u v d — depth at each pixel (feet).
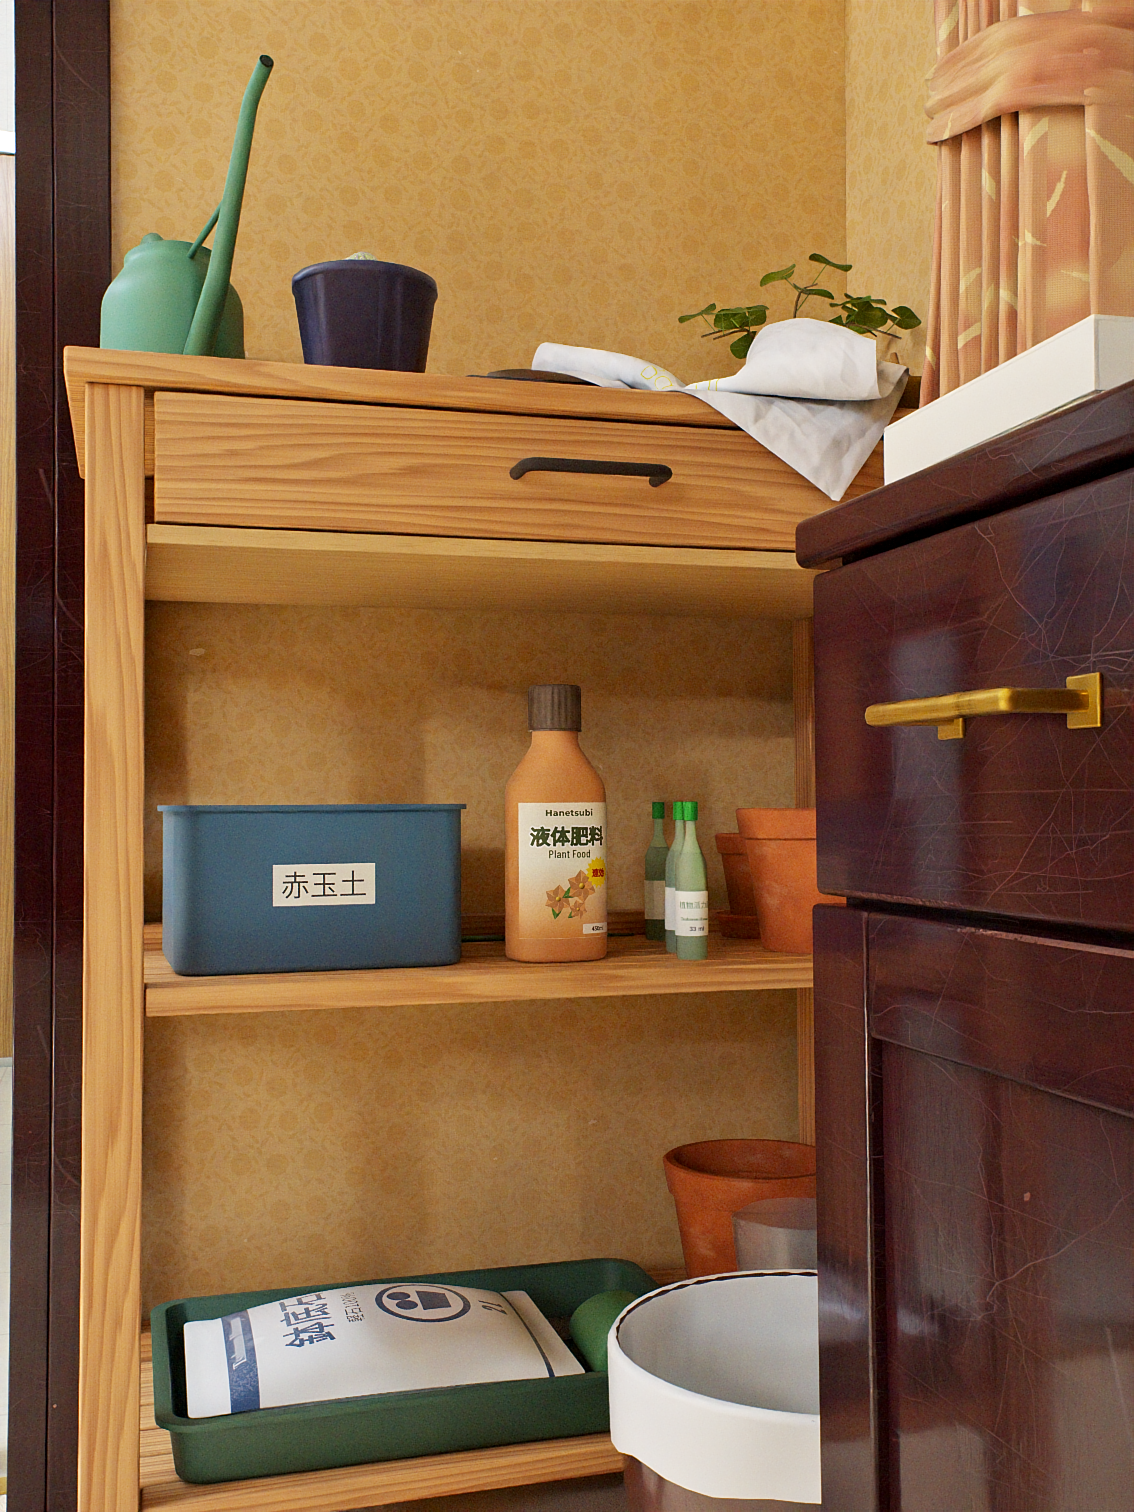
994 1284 1.874
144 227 4.174
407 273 3.460
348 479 3.259
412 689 4.340
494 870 4.390
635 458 3.443
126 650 3.126
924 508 1.989
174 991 3.137
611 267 4.549
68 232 4.081
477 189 4.441
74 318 4.078
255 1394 3.317
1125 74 2.818
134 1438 3.083
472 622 4.395
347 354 3.444
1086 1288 1.696
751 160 4.688
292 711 4.243
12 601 10.965
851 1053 2.192
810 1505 2.540
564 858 3.551
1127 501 1.597
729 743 4.606
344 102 4.340
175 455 3.160
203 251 3.645
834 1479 2.247
